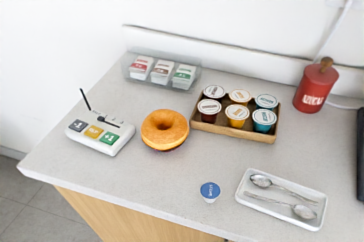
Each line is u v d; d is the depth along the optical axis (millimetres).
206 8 569
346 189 459
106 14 657
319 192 437
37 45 818
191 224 429
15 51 872
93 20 682
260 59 597
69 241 1353
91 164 478
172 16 607
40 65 886
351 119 563
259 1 528
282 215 411
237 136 519
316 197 443
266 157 496
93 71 828
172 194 445
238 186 441
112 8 639
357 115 556
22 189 1526
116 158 487
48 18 724
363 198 431
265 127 498
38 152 491
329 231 412
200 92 604
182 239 592
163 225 555
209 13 575
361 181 444
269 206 431
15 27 790
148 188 450
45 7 700
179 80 589
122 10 635
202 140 517
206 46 613
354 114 572
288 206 432
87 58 792
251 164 486
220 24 587
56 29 745
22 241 1347
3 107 1194
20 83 1004
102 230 763
